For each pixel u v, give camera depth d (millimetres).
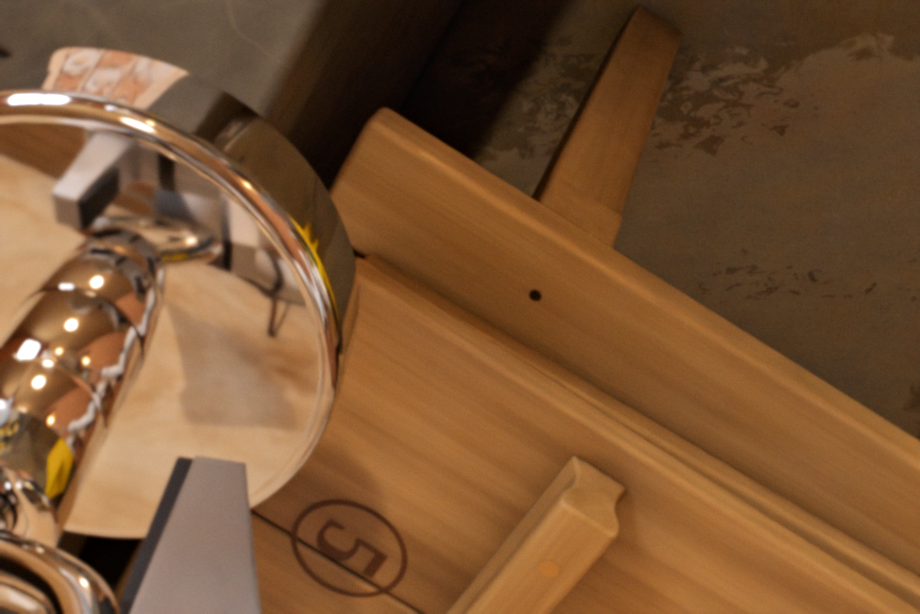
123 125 156
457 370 497
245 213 163
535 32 935
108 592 129
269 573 555
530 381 498
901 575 576
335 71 577
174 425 180
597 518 482
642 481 508
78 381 155
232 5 403
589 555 485
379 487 526
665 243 994
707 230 985
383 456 519
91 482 184
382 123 527
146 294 168
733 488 562
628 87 758
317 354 174
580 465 503
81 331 161
